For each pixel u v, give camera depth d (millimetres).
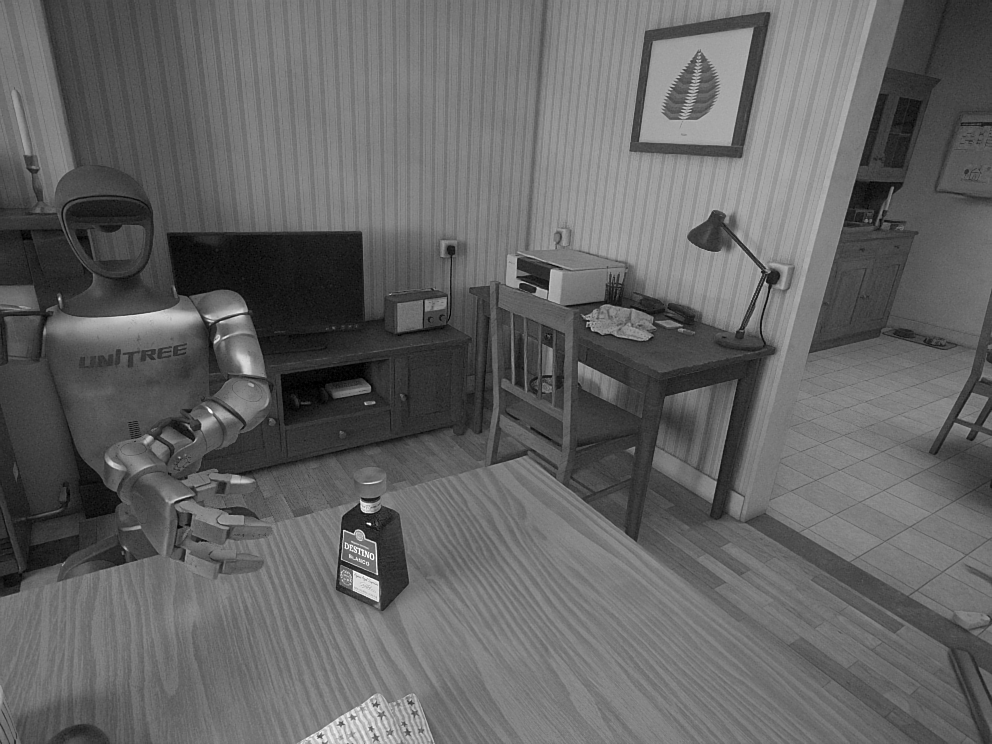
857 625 1922
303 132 2539
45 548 2042
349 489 2486
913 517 2531
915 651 1835
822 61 1897
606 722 637
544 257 2679
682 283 2498
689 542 2278
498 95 2961
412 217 2937
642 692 675
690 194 2395
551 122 3042
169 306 907
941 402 3787
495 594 807
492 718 634
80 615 735
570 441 1933
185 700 635
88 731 548
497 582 829
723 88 2185
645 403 1966
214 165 2404
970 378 2900
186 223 2421
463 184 3024
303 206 2642
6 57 1730
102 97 2146
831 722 654
